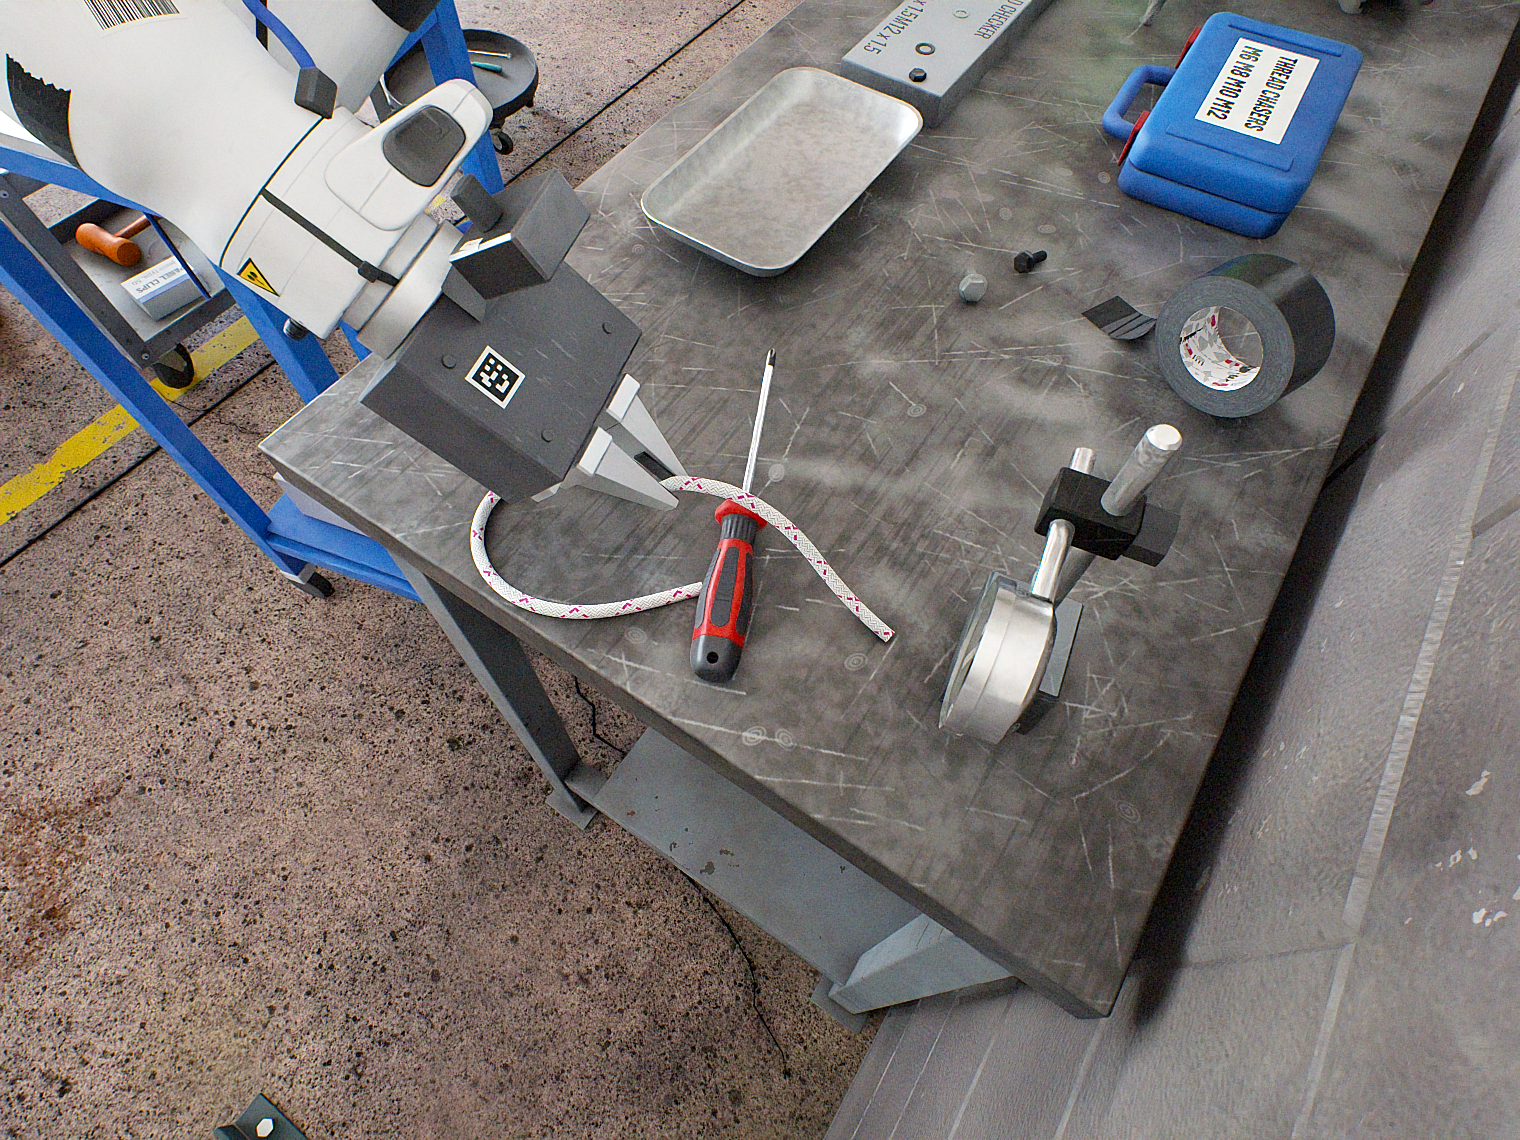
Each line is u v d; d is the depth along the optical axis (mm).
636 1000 1190
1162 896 475
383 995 1190
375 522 523
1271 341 508
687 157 657
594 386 417
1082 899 416
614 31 2446
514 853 1287
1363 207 686
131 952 1215
